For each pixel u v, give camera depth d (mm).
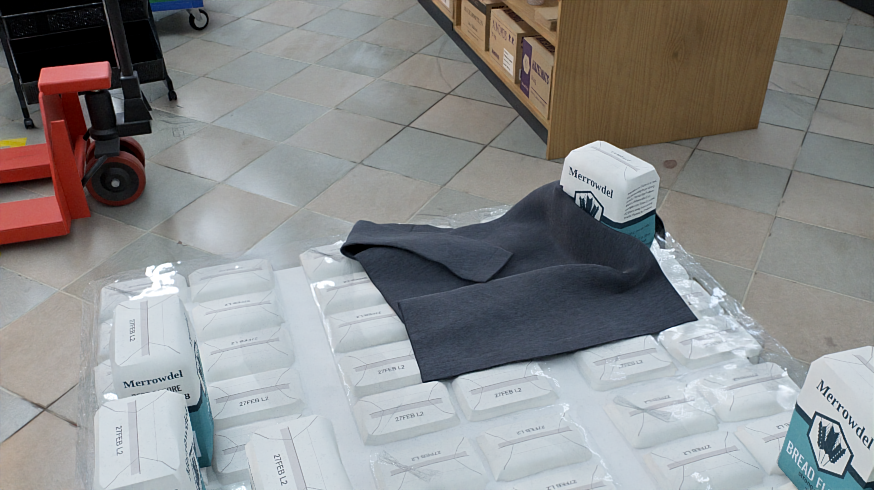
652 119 2928
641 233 1046
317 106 3255
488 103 3279
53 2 3105
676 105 2926
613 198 1000
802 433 760
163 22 4051
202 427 778
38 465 1766
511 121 3147
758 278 2320
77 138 2729
